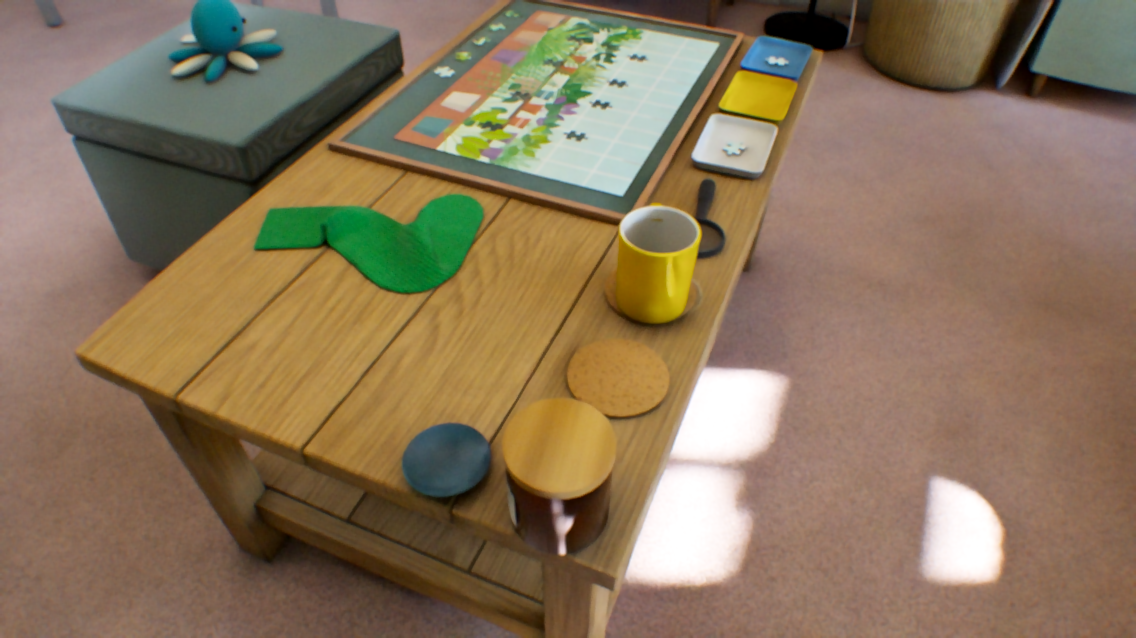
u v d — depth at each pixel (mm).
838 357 1321
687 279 705
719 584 1014
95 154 1212
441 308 757
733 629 969
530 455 509
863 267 1501
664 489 1121
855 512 1096
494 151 959
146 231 1315
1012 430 1205
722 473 1143
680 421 674
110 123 1131
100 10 2509
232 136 1060
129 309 752
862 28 2368
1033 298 1440
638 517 586
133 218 1303
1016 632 957
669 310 722
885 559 1041
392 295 770
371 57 1275
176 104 1133
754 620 978
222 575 1013
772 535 1068
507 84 1091
